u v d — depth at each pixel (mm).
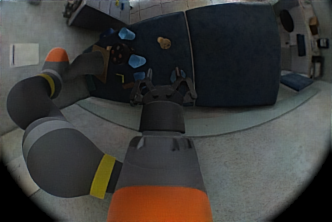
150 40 476
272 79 201
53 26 319
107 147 211
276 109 166
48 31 280
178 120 101
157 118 97
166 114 102
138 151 59
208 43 372
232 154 131
